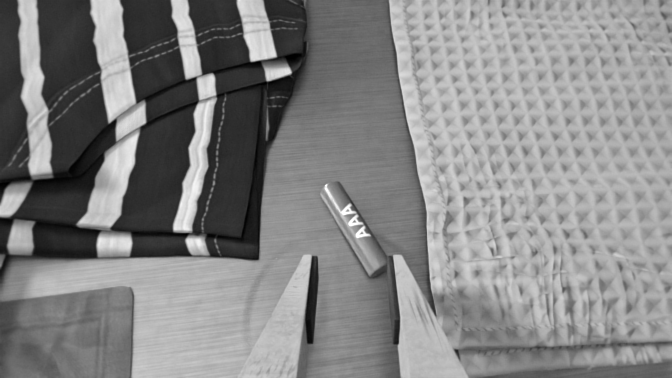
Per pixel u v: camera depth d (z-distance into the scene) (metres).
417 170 0.225
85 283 0.197
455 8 0.273
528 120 0.241
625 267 0.205
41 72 0.214
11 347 0.184
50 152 0.203
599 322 0.195
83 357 0.183
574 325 0.193
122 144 0.214
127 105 0.216
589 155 0.235
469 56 0.258
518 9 0.277
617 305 0.197
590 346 0.195
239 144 0.219
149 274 0.200
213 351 0.188
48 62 0.216
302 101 0.244
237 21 0.237
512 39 0.262
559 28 0.271
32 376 0.180
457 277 0.202
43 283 0.196
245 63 0.230
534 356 0.192
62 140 0.206
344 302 0.199
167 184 0.210
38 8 0.228
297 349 0.140
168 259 0.203
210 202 0.208
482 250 0.206
